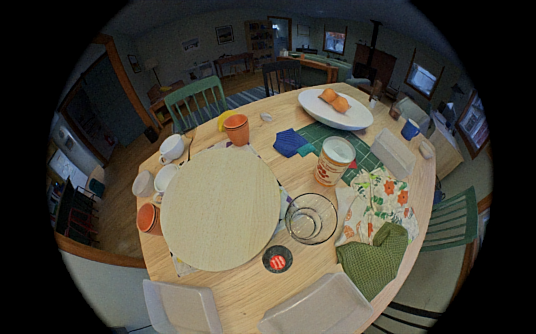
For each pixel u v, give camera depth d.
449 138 0.506
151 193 0.326
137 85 1.191
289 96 0.607
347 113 0.494
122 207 1.058
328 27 2.513
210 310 0.160
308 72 1.872
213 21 1.657
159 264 0.209
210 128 0.485
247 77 3.147
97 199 1.116
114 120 1.321
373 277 0.162
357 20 1.519
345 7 0.968
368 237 0.228
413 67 1.333
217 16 1.570
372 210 0.262
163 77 2.156
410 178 0.302
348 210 0.265
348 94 0.657
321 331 0.121
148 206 0.226
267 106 0.549
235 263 0.157
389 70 2.098
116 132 1.501
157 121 1.762
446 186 0.587
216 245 0.172
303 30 2.918
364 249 0.202
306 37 3.244
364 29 1.671
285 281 0.204
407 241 0.165
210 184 0.232
